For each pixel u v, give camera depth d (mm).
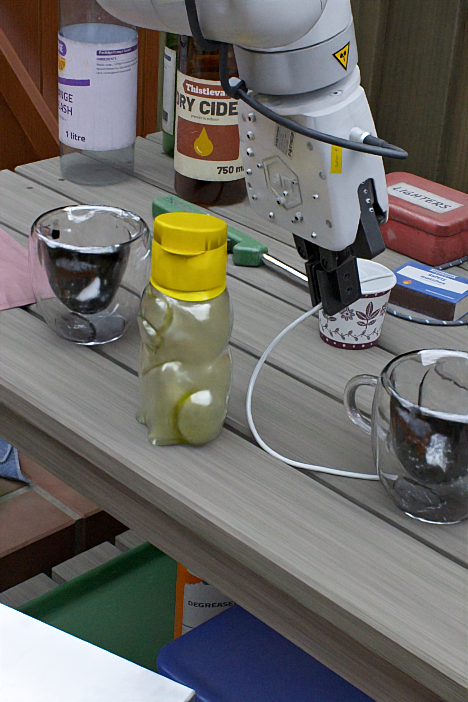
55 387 953
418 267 1135
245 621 1229
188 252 823
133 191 1313
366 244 844
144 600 1504
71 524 1774
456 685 704
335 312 914
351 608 750
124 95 1283
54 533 1756
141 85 1717
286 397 960
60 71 1281
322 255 881
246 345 1031
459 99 1294
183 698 677
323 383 982
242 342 1035
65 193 1304
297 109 793
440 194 1234
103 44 1248
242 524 815
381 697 807
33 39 1858
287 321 1072
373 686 810
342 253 866
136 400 943
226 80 763
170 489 846
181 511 841
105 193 1303
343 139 766
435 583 773
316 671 1174
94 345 1020
